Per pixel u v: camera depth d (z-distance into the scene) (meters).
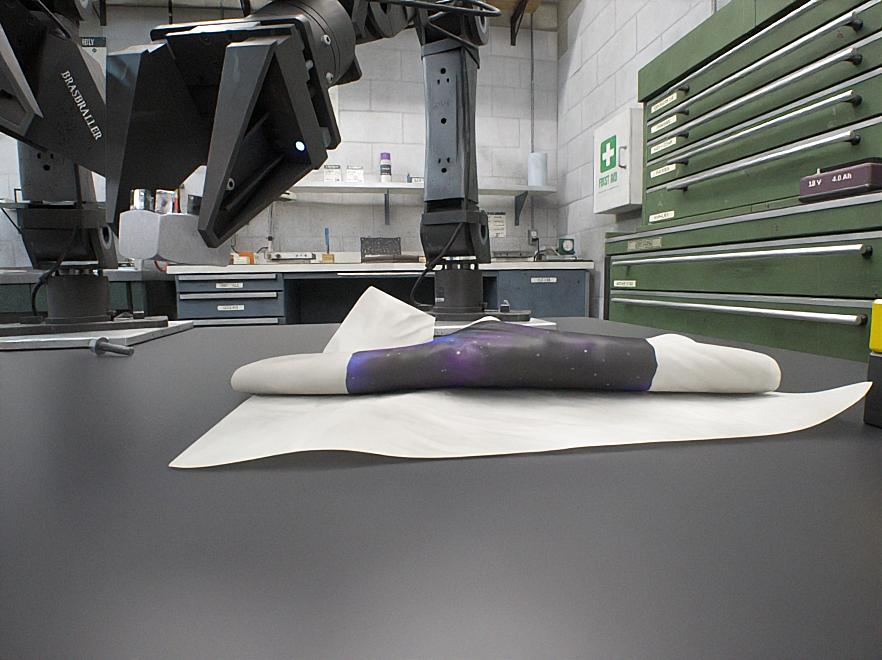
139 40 2.721
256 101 0.233
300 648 0.078
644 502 0.129
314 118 0.250
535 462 0.160
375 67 2.964
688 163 1.158
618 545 0.108
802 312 0.712
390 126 3.019
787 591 0.089
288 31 0.219
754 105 0.944
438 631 0.082
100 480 0.147
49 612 0.085
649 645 0.077
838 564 0.097
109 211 0.227
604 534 0.113
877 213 0.621
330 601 0.090
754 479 0.141
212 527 0.118
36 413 0.224
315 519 0.123
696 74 1.054
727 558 0.101
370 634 0.082
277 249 2.983
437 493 0.138
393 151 3.039
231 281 2.358
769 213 0.801
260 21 0.234
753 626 0.080
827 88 0.791
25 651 0.075
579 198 2.914
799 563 0.098
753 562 0.099
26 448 0.175
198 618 0.085
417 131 3.050
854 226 0.654
